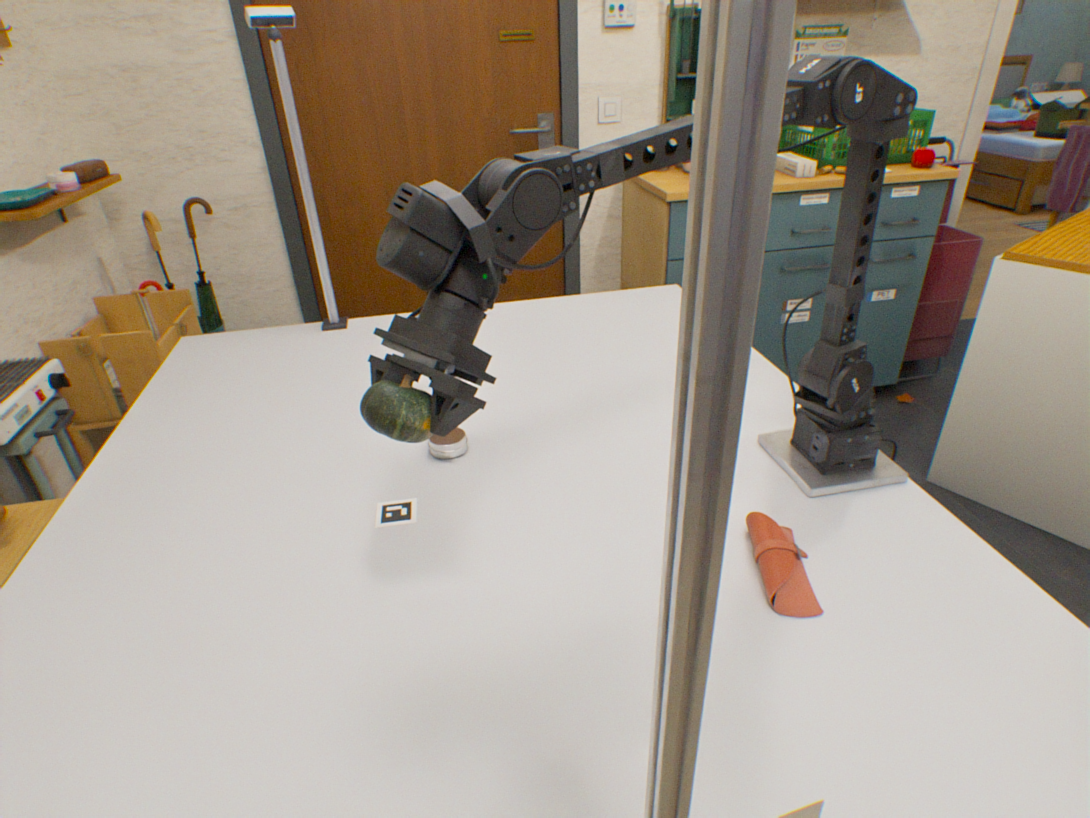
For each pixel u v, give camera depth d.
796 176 2.160
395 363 0.651
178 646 0.771
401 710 0.686
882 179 0.807
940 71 2.541
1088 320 1.692
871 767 0.615
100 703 0.706
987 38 2.514
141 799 0.614
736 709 0.673
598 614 0.790
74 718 0.692
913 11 2.414
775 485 1.001
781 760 0.624
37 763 0.649
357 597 0.829
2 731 0.681
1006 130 5.373
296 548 0.914
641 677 0.711
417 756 0.641
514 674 0.720
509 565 0.869
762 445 1.091
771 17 0.178
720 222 0.202
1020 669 0.702
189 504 1.012
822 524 0.919
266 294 2.468
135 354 1.738
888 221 2.252
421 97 2.245
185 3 2.000
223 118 2.165
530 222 0.578
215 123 2.168
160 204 2.253
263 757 0.646
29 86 1.889
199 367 1.452
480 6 2.149
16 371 1.485
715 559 0.275
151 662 0.752
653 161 0.642
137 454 1.144
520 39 2.212
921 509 0.939
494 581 0.845
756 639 0.749
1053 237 1.876
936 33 2.468
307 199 1.480
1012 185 5.143
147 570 0.886
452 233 0.564
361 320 1.665
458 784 0.615
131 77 2.064
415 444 1.141
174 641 0.777
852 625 0.762
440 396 0.575
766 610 0.786
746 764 0.622
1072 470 1.836
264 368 1.435
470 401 0.568
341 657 0.748
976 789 0.594
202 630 0.791
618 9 2.207
